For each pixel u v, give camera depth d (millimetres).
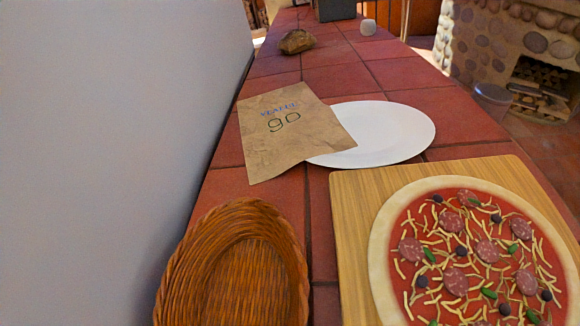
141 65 336
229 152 475
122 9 283
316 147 400
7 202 130
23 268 134
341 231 268
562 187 978
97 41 242
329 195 340
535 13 977
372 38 832
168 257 359
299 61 781
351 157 364
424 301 186
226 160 457
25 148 153
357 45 796
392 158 339
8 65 130
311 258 277
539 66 1372
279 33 1200
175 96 439
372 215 274
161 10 389
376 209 278
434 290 188
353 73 621
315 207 330
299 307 182
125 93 299
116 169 275
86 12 217
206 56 604
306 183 371
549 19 892
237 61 909
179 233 403
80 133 221
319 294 242
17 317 114
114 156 273
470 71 1863
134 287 270
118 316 229
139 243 298
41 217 163
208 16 630
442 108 427
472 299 170
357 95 528
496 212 221
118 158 280
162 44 396
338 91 561
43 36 163
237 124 551
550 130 1312
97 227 231
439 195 255
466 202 240
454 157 332
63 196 192
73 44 204
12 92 137
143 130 337
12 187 137
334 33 980
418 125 381
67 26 192
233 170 430
